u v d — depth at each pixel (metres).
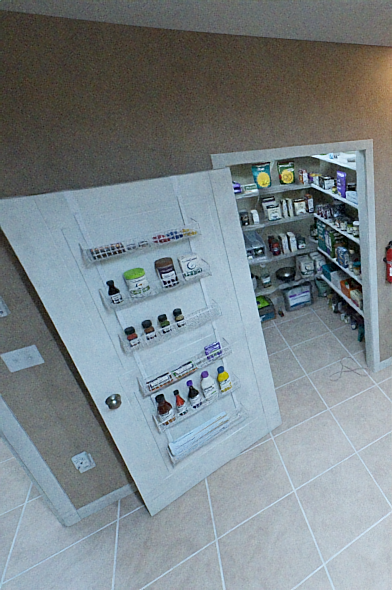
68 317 1.561
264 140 2.014
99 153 1.618
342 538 2.028
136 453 1.958
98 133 1.593
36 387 1.796
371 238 2.689
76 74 1.493
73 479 2.056
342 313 3.954
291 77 1.980
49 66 1.445
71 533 2.093
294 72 1.980
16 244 1.381
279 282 4.280
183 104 1.735
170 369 1.962
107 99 1.571
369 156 2.433
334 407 2.889
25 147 1.483
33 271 1.437
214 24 1.611
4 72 1.388
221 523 2.107
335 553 1.963
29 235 1.399
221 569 1.911
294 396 2.997
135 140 1.676
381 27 1.895
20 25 1.373
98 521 2.141
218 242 1.969
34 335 1.717
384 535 2.040
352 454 2.506
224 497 2.241
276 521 2.112
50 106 1.483
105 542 2.043
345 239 3.665
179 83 1.697
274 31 1.775
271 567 1.911
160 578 1.886
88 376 1.682
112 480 2.188
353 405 2.907
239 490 2.279
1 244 1.544
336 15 1.666
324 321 4.001
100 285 1.614
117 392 1.795
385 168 2.561
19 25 1.371
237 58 1.799
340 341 3.673
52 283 1.489
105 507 2.210
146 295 1.672
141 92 1.629
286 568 1.906
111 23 1.501
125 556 1.979
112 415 1.810
